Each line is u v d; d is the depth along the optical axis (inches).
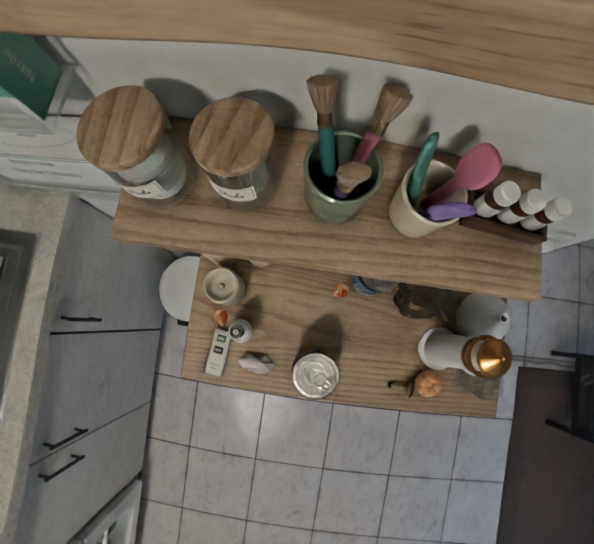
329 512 56.93
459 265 13.97
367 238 14.13
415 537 56.07
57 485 31.50
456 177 11.40
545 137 11.94
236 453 58.56
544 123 11.17
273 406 59.77
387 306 28.84
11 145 14.61
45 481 28.11
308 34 2.52
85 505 36.98
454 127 12.73
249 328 25.76
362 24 2.34
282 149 14.70
